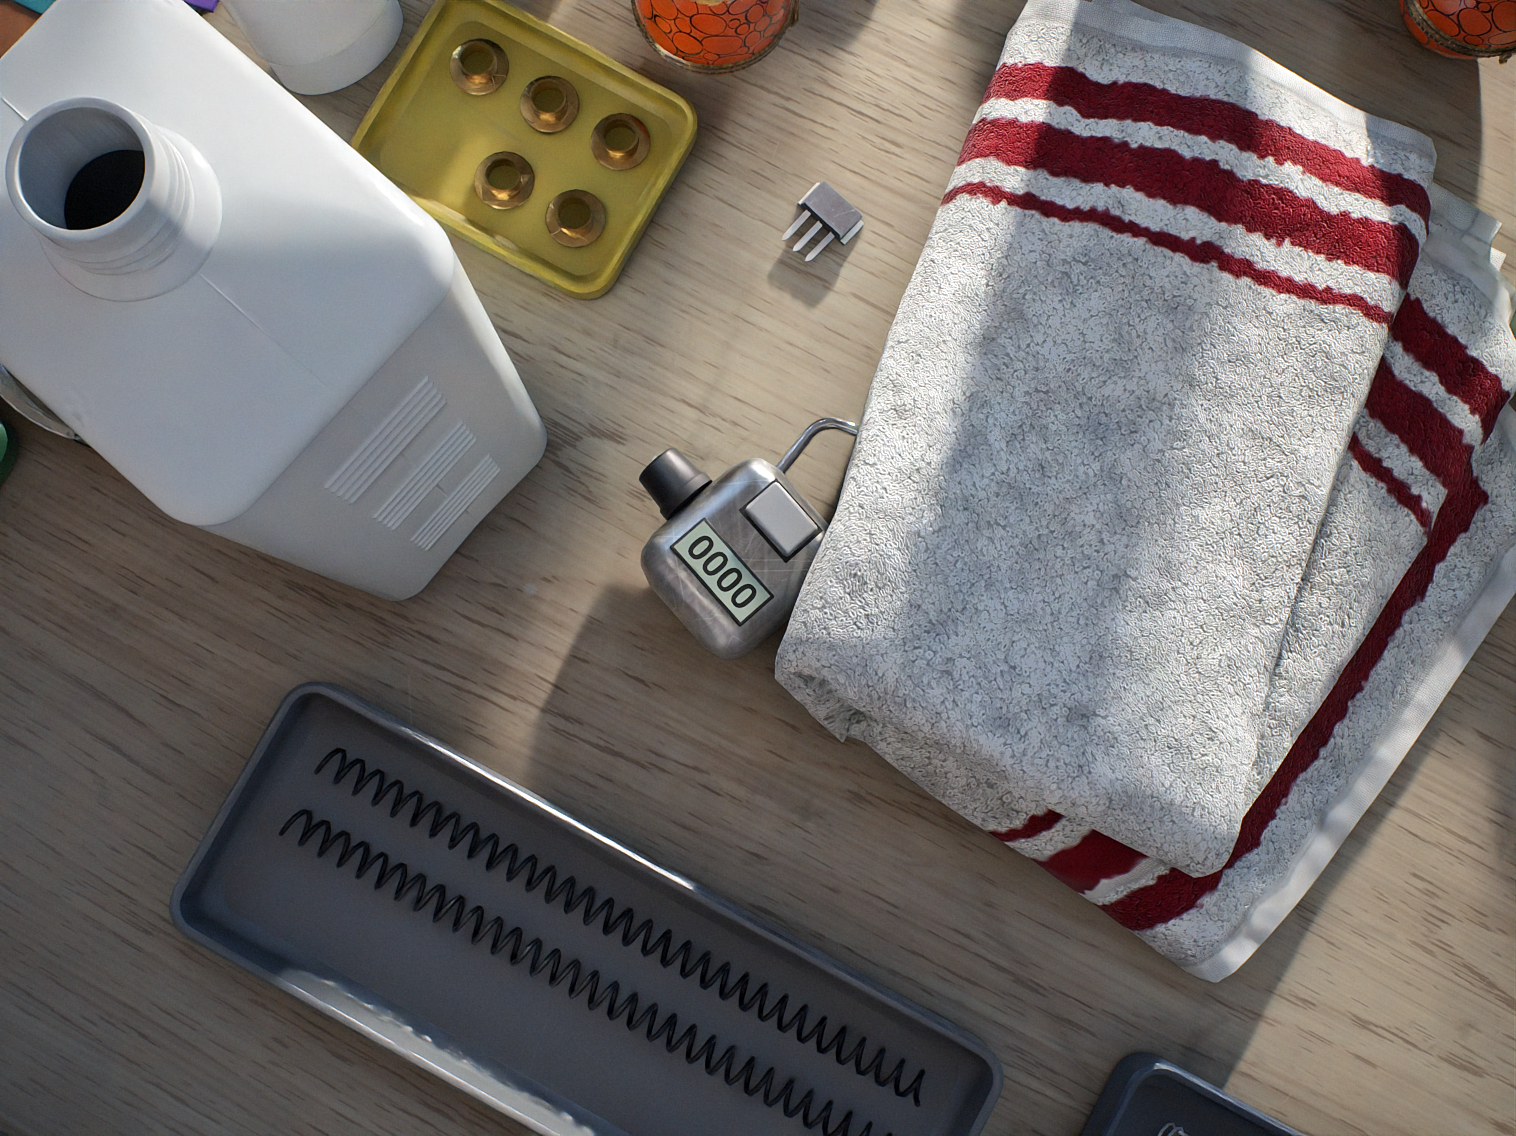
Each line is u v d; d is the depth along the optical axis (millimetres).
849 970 406
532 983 414
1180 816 381
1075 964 422
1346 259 413
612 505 433
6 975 413
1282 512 402
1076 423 406
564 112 441
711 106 448
